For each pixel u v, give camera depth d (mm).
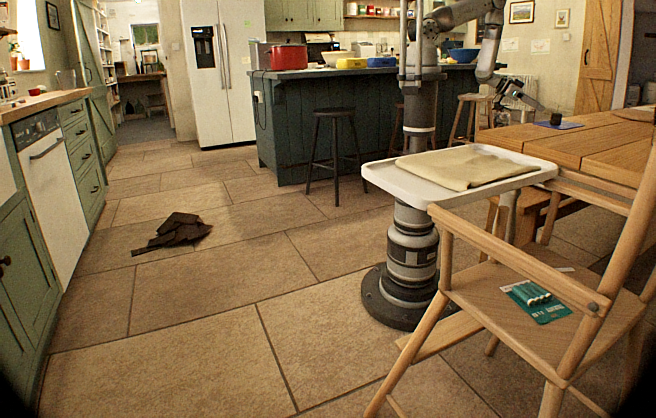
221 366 1116
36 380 970
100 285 1549
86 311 1368
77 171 1803
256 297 1466
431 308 697
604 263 1530
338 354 1157
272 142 2612
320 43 4419
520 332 531
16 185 1075
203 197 2590
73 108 1907
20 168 1125
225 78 3775
